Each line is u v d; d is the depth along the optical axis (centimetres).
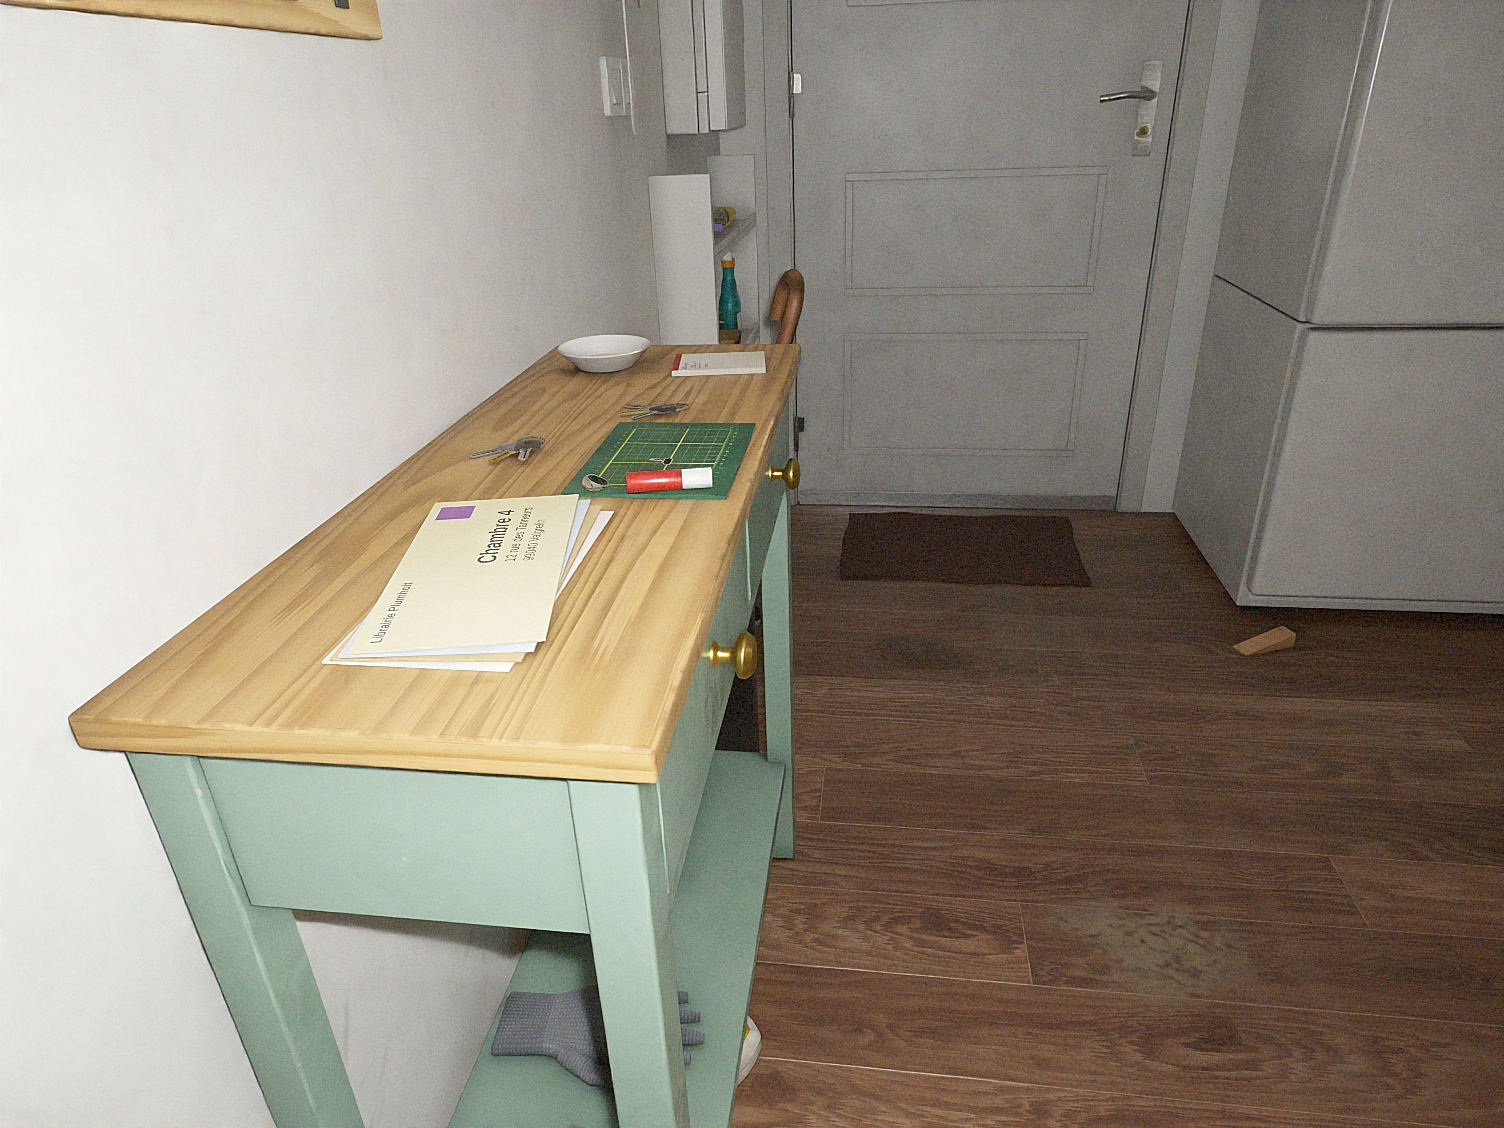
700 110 176.4
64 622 49.7
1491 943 129.5
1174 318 240.5
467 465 81.8
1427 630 202.5
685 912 115.2
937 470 267.2
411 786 51.1
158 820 54.0
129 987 54.8
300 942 62.4
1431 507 186.1
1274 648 197.2
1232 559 210.6
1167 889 140.2
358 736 47.2
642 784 49.1
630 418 92.3
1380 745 168.4
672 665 51.6
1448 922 132.9
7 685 46.5
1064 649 200.9
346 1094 68.5
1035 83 222.0
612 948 53.6
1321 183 172.4
